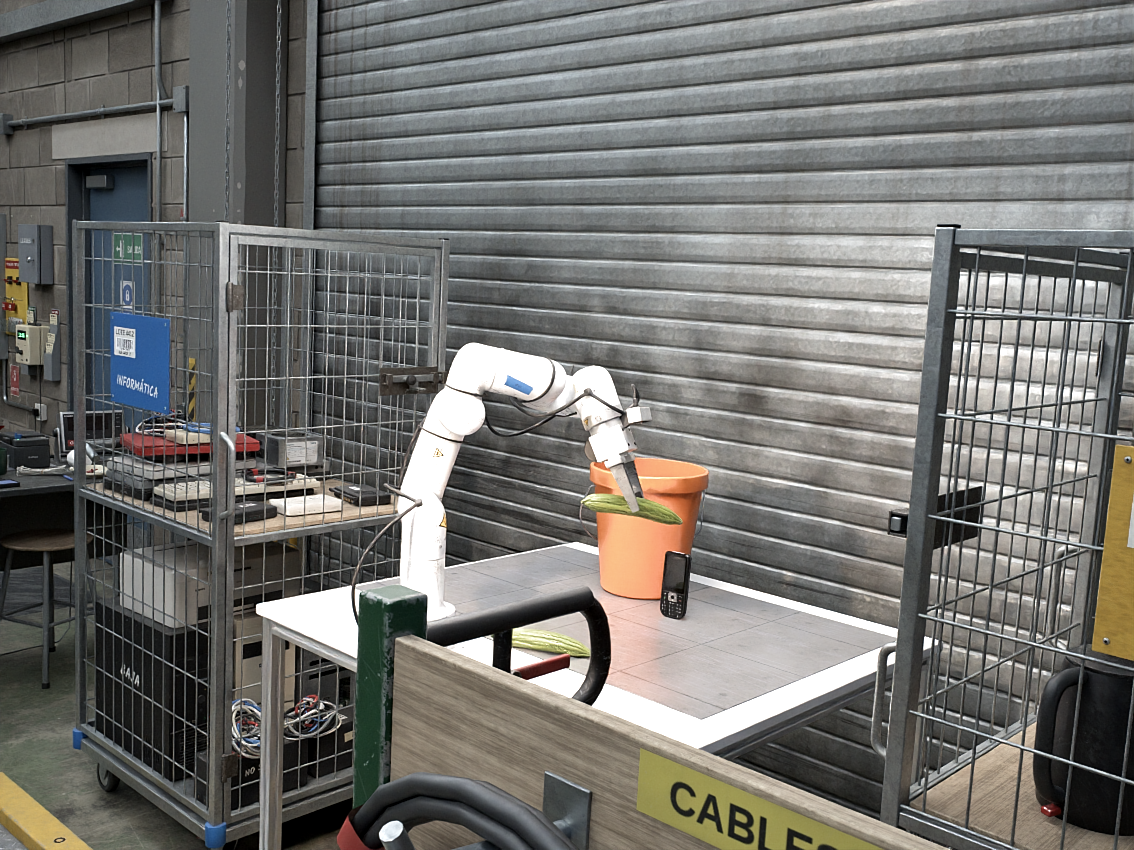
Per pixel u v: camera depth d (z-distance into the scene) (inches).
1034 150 91.88
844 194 103.82
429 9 141.69
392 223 149.45
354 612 75.25
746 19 110.14
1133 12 86.22
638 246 120.92
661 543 94.78
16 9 234.04
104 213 221.49
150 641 121.68
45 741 146.07
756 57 109.35
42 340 231.40
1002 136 93.61
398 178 148.01
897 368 101.46
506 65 132.92
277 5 165.44
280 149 168.84
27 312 238.64
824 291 105.87
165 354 111.64
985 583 97.03
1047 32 90.62
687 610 93.67
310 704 124.05
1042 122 91.36
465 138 138.62
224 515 106.36
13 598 204.15
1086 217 89.45
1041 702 56.42
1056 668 93.33
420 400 147.76
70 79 219.13
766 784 17.53
